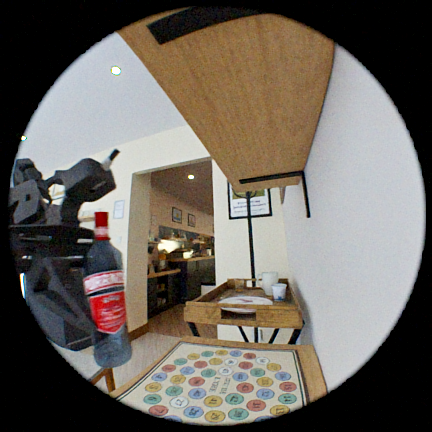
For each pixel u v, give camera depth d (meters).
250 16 0.128
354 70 0.131
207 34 0.147
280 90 0.215
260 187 0.571
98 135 2.208
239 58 0.173
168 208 4.581
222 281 1.688
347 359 0.203
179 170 3.367
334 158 0.232
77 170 0.181
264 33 0.145
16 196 0.196
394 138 0.103
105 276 0.162
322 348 0.357
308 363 0.377
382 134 0.117
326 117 0.237
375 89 0.109
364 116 0.139
